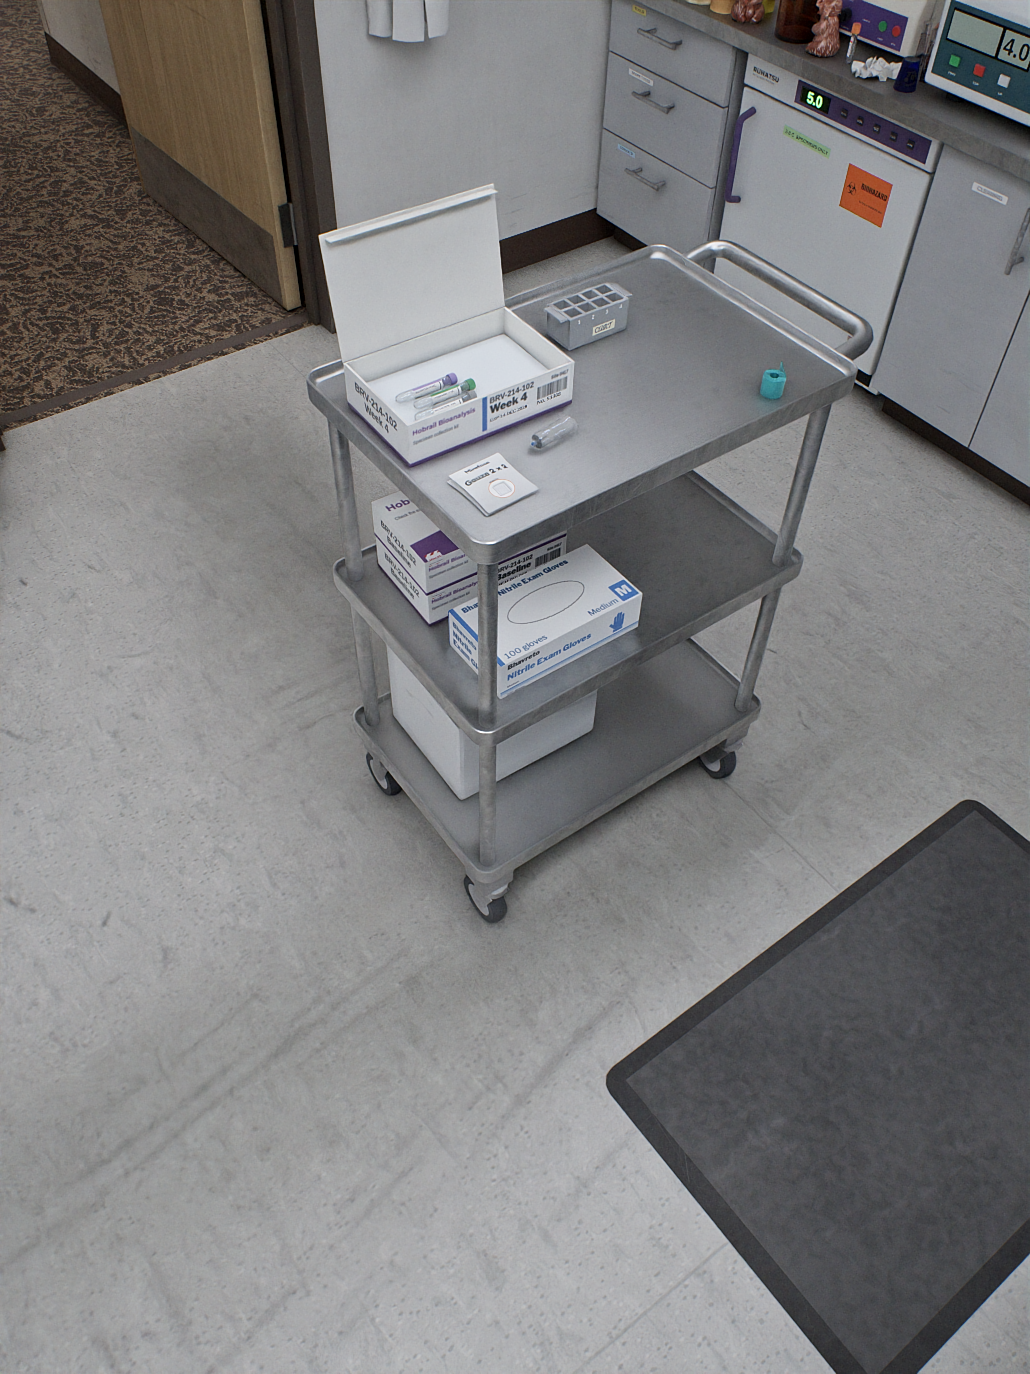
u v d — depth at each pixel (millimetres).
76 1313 1498
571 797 1821
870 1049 1748
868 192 2558
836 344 2832
